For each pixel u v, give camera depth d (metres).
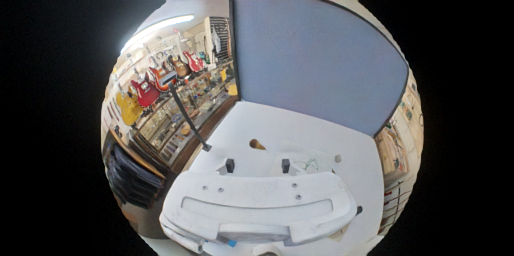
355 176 0.532
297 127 0.850
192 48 2.091
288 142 0.752
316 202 0.073
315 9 0.269
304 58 0.594
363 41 0.271
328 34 0.385
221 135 0.791
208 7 0.606
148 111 0.765
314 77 0.674
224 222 0.056
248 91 0.984
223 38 1.760
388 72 0.276
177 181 0.085
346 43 0.368
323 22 0.330
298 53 0.582
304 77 0.706
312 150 0.704
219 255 0.241
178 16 0.449
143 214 0.500
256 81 0.875
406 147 0.376
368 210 0.320
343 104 0.721
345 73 0.535
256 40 0.589
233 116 0.935
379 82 0.399
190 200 0.071
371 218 0.257
